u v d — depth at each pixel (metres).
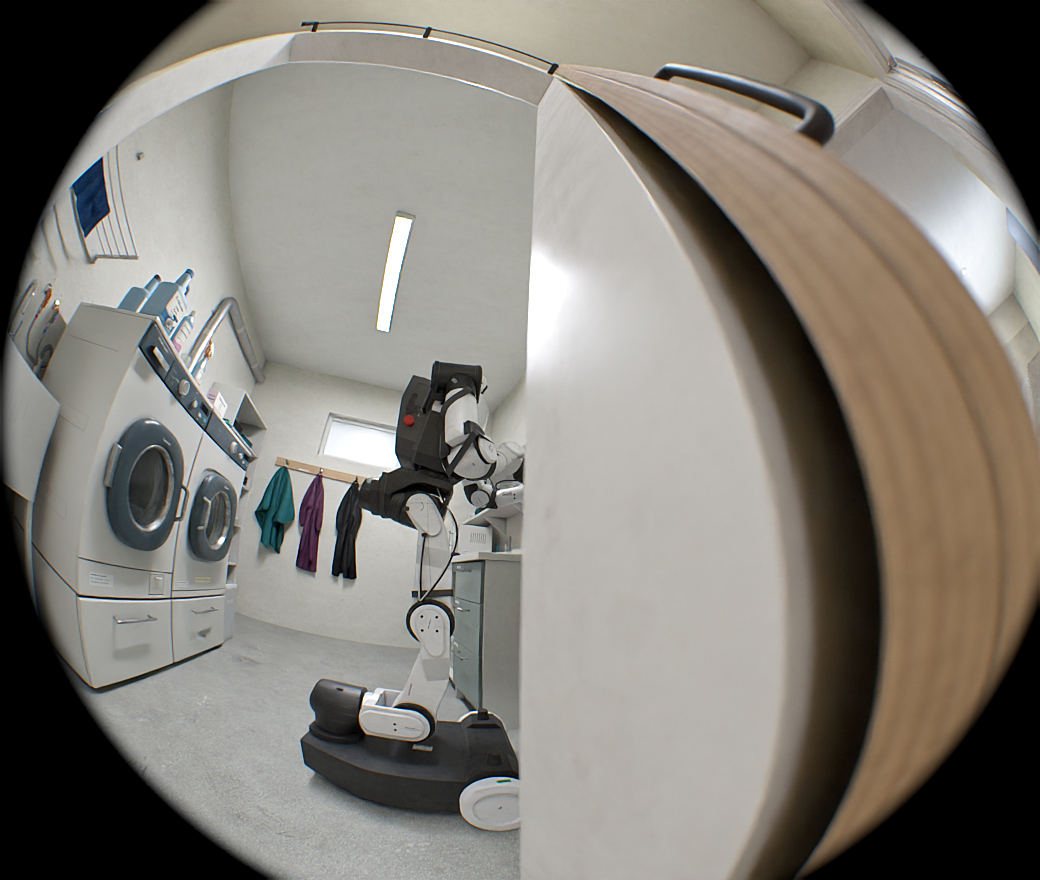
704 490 0.071
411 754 0.552
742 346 0.079
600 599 0.093
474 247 2.017
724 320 0.080
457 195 1.657
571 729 0.081
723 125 0.069
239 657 1.004
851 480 0.102
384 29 0.625
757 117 0.054
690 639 0.060
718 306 0.083
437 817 0.368
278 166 1.206
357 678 1.402
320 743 0.457
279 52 0.302
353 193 1.537
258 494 2.431
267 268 1.912
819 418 0.101
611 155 0.157
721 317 0.080
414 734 0.583
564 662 0.099
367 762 0.447
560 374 0.158
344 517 2.701
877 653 0.071
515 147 1.391
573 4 0.594
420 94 1.044
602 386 0.122
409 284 2.277
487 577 1.369
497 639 1.252
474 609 1.356
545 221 0.249
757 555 0.053
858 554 0.080
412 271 2.168
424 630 0.752
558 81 0.524
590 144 0.195
